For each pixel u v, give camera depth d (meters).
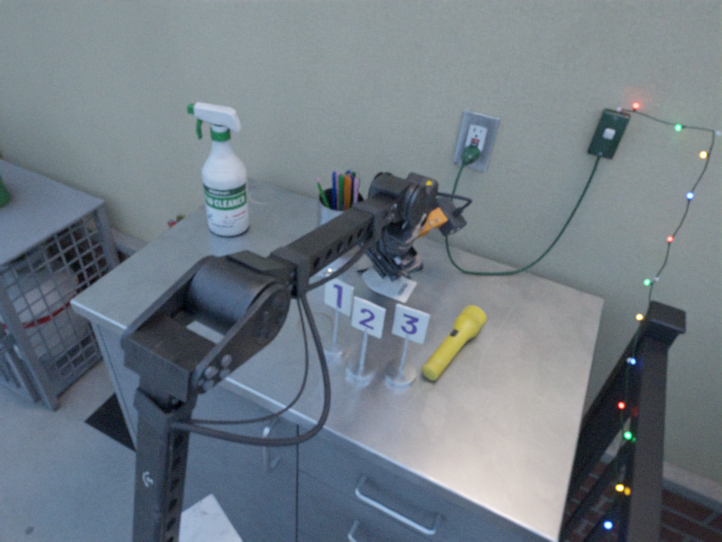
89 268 1.989
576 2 0.829
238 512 1.209
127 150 1.544
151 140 1.471
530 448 0.770
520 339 0.936
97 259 1.734
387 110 1.084
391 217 0.764
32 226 1.527
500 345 0.922
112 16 1.286
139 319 0.443
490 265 1.091
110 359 1.062
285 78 1.155
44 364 1.887
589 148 0.923
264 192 1.249
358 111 1.117
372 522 0.928
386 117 1.094
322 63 1.093
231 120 0.971
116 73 1.388
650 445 0.764
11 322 1.504
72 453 1.674
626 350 1.008
